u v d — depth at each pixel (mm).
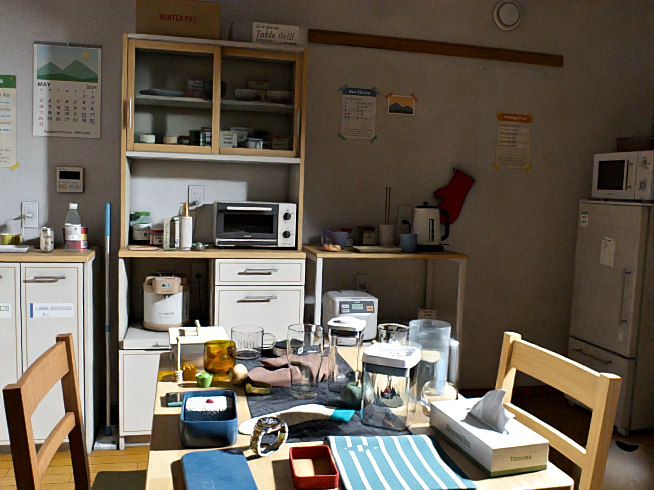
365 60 3134
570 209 3505
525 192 3425
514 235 3436
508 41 3309
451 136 3286
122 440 2643
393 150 3218
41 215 2844
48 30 2769
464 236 3364
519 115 3367
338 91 3117
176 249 2686
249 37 2712
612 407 1271
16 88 2762
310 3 3038
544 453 1045
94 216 2901
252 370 1561
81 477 1479
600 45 3446
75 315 2506
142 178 2918
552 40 3371
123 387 2602
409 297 3323
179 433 1153
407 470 1025
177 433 1152
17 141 2786
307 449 1066
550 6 3348
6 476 2353
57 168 2823
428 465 1047
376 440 1121
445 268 3356
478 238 3385
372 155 3193
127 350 2592
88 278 2526
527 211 3440
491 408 1134
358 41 3106
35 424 2510
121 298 2583
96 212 2901
